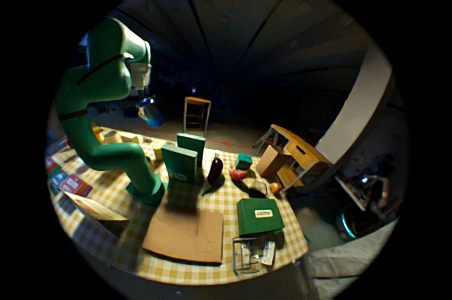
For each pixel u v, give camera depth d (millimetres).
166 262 145
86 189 147
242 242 263
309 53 1367
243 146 2478
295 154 946
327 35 653
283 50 2163
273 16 1091
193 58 5210
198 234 243
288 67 3648
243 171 487
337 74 1903
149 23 1092
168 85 3468
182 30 2320
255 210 326
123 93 108
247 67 6021
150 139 551
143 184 231
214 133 2649
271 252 225
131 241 146
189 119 2412
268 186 556
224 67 7467
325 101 4328
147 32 2010
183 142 420
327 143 1036
